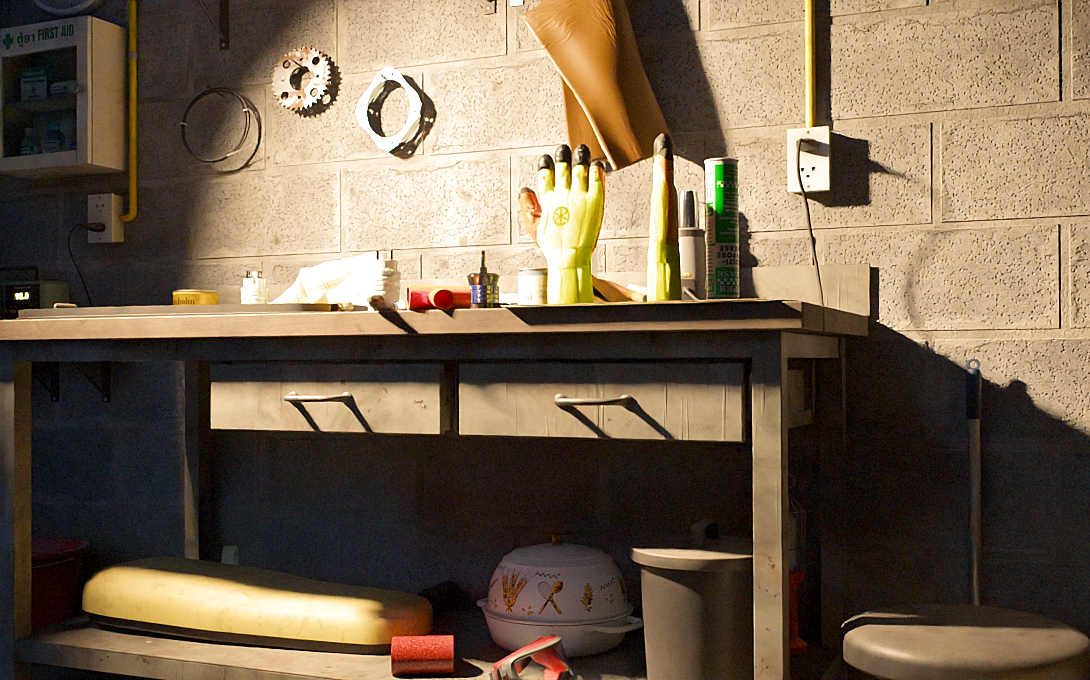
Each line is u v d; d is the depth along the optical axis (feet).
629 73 6.989
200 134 8.693
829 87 6.854
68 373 9.189
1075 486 6.313
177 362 8.760
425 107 7.940
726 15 7.105
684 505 7.182
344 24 8.192
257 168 8.479
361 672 6.127
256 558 8.460
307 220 8.306
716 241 5.675
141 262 8.917
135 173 8.878
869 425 6.745
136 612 6.929
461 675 6.060
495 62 7.730
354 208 8.153
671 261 5.370
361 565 8.104
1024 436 6.417
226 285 8.582
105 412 9.036
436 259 7.891
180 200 8.765
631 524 7.318
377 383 5.914
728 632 5.407
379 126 8.074
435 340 5.801
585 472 7.445
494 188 7.721
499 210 7.703
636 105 6.965
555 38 7.044
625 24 7.059
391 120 8.036
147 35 8.897
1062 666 4.583
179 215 8.767
